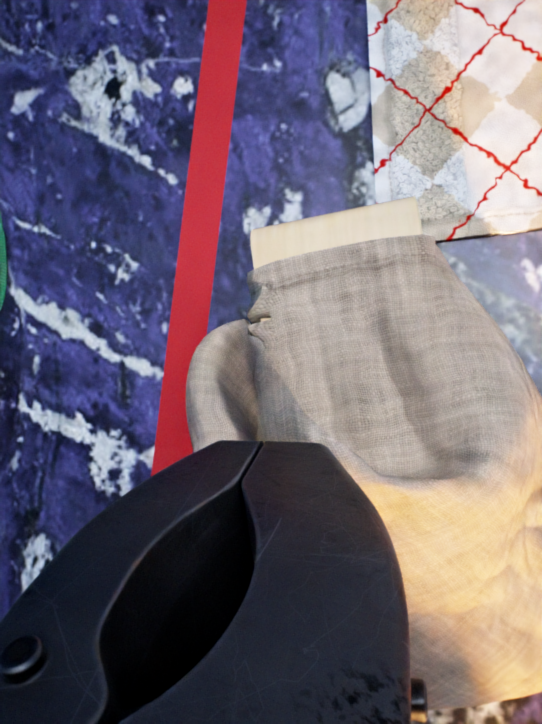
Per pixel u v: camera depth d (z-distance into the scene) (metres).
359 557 0.090
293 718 0.067
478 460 0.141
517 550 0.188
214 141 0.263
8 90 0.289
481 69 0.235
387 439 0.165
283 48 0.259
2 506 0.275
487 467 0.140
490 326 0.170
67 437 0.270
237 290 0.256
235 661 0.075
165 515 0.106
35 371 0.276
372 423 0.168
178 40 0.270
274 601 0.083
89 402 0.268
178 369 0.259
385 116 0.242
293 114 0.256
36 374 0.276
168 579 0.104
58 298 0.276
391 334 0.168
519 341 0.229
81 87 0.280
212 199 0.261
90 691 0.073
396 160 0.240
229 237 0.259
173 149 0.267
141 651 0.095
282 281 0.174
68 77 0.282
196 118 0.265
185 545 0.107
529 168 0.228
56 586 0.090
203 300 0.259
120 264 0.270
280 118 0.257
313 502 0.108
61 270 0.276
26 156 0.285
